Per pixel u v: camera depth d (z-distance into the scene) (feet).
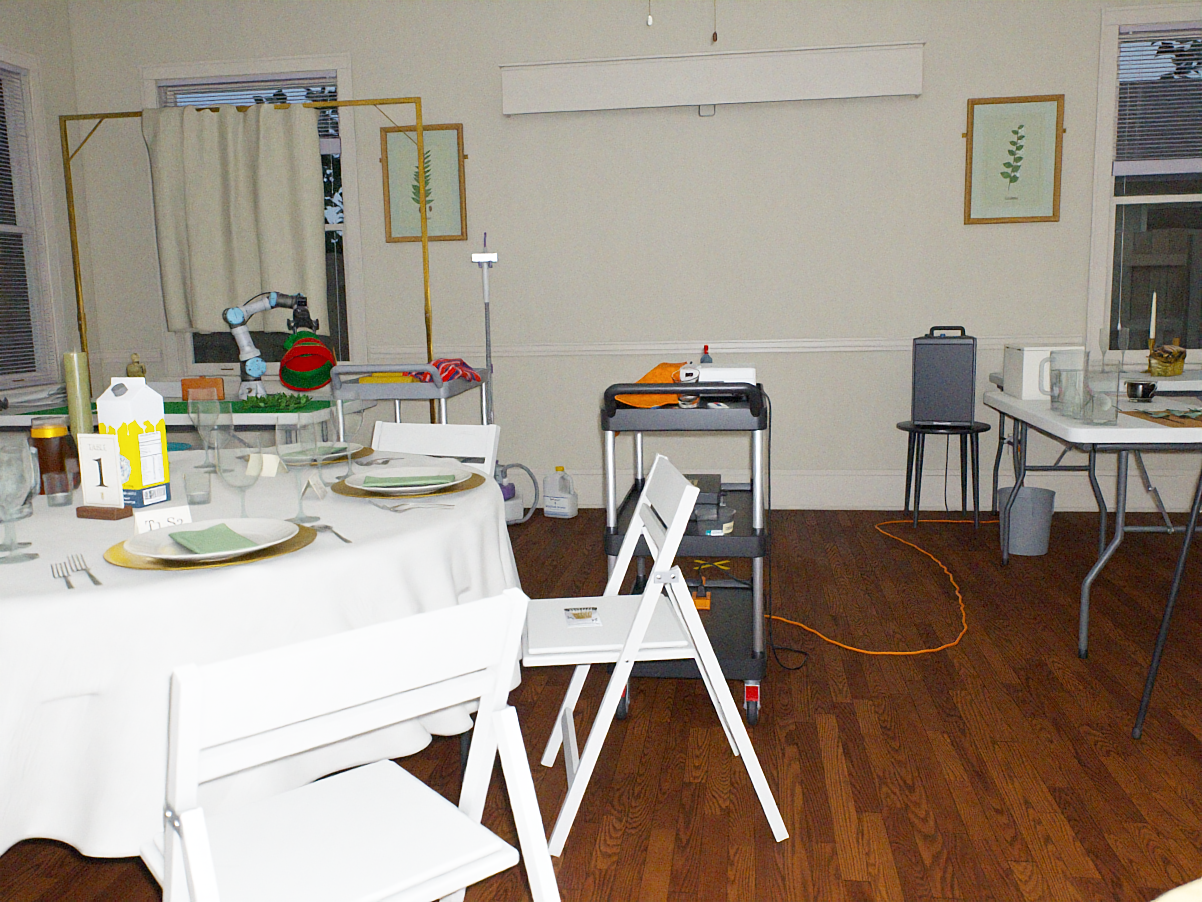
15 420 13.855
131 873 6.957
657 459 8.100
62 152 17.922
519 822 4.487
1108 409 11.709
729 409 8.670
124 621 4.743
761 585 8.907
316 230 17.431
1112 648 10.862
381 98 18.222
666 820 7.501
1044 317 17.209
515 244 18.275
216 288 17.836
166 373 19.514
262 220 17.321
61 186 18.590
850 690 9.876
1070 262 17.023
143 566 5.099
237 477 7.987
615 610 7.771
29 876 6.948
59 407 14.787
